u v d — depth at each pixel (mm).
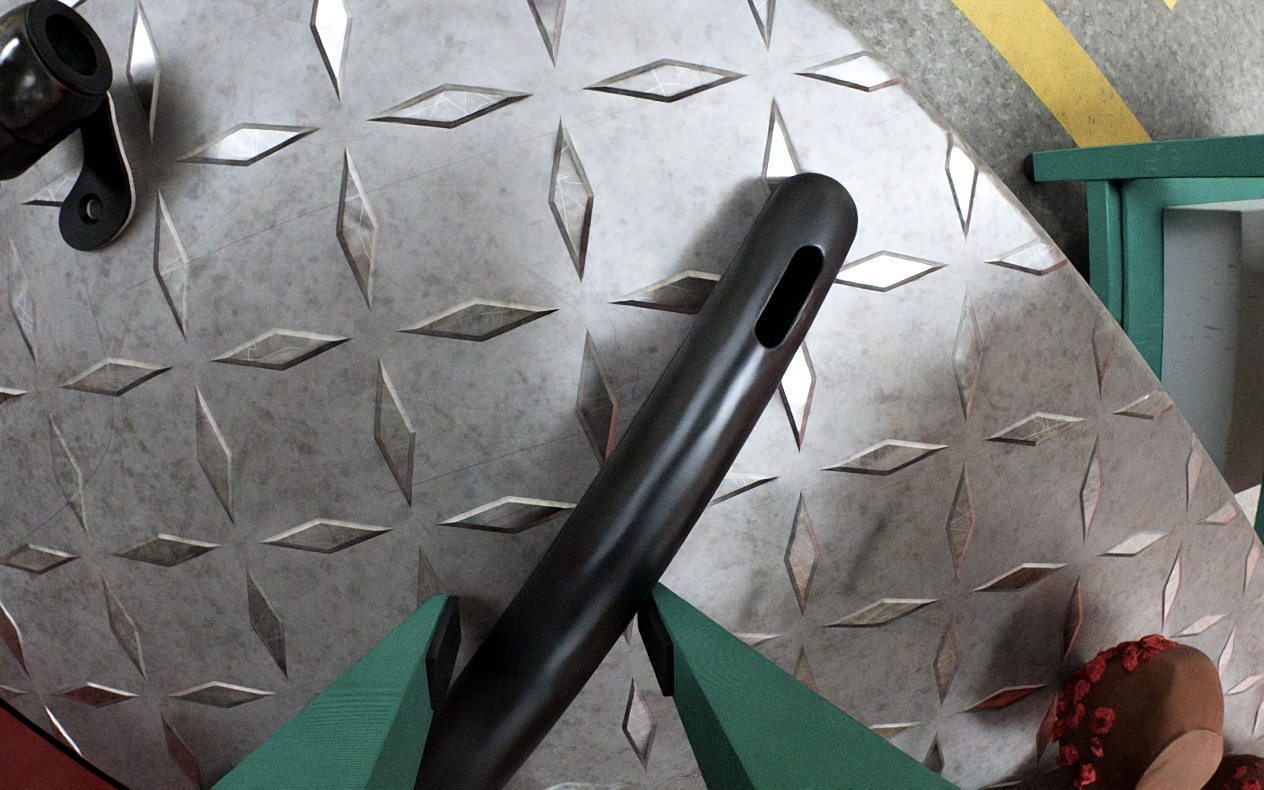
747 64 125
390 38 118
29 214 118
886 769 65
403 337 132
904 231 135
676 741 161
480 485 140
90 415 129
